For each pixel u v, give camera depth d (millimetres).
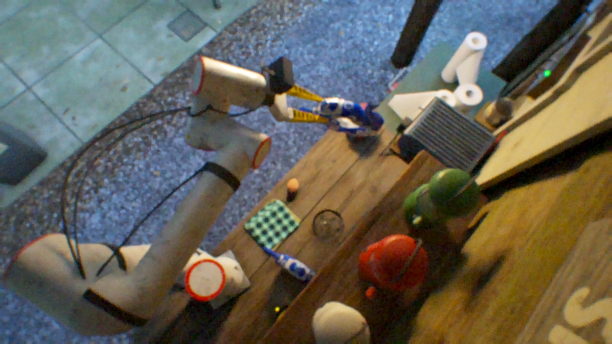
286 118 735
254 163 673
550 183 595
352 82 2336
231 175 636
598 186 452
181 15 2500
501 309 431
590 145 577
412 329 619
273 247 1160
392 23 2507
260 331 1080
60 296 512
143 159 2142
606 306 255
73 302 509
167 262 563
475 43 1429
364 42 2452
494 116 988
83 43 2415
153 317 1091
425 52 2427
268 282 1129
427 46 2443
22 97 2268
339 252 712
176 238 576
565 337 267
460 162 890
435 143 904
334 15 2554
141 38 2433
